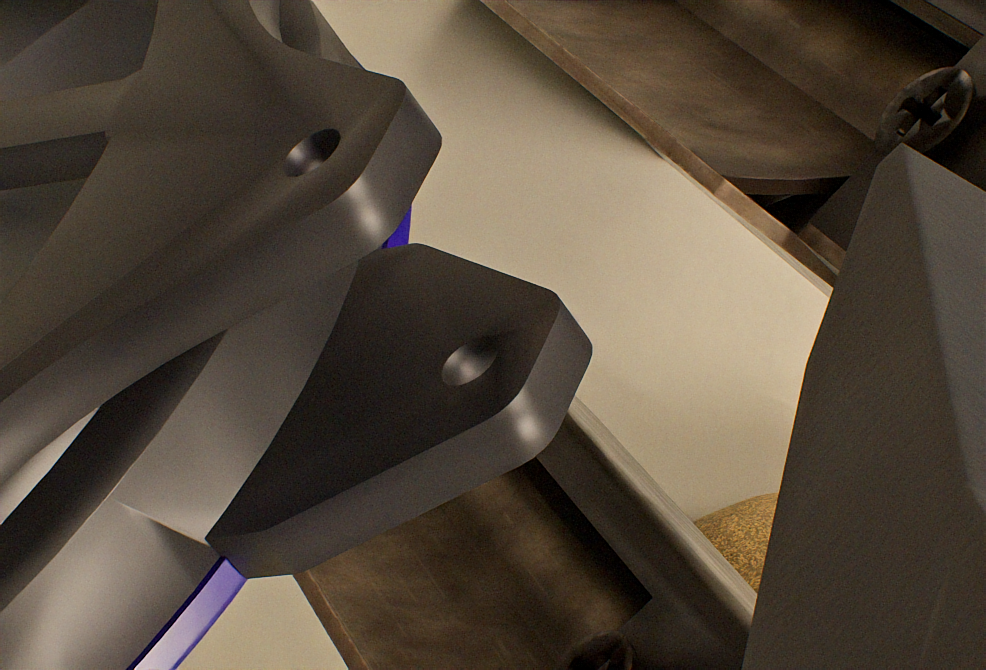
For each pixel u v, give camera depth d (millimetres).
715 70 258
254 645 327
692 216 320
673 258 322
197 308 176
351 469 186
